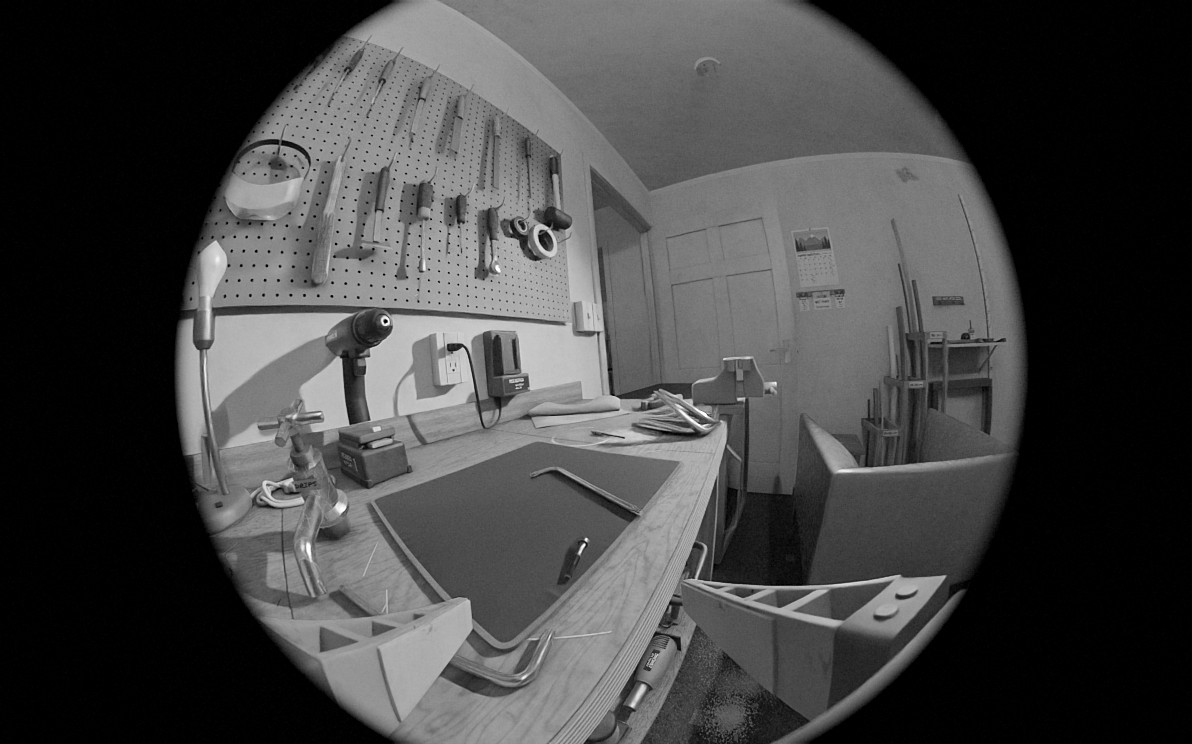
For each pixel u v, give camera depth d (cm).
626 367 226.0
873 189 112.3
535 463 37.5
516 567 16.4
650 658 47.5
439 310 53.9
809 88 74.9
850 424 141.1
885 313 123.2
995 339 69.1
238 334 20.7
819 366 150.9
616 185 140.2
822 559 51.2
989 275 65.8
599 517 22.8
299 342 30.8
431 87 42.8
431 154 48.0
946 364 84.7
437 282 53.2
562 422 63.4
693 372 185.4
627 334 222.8
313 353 33.1
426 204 46.2
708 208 177.6
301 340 31.1
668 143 140.4
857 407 138.2
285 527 15.4
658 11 50.4
